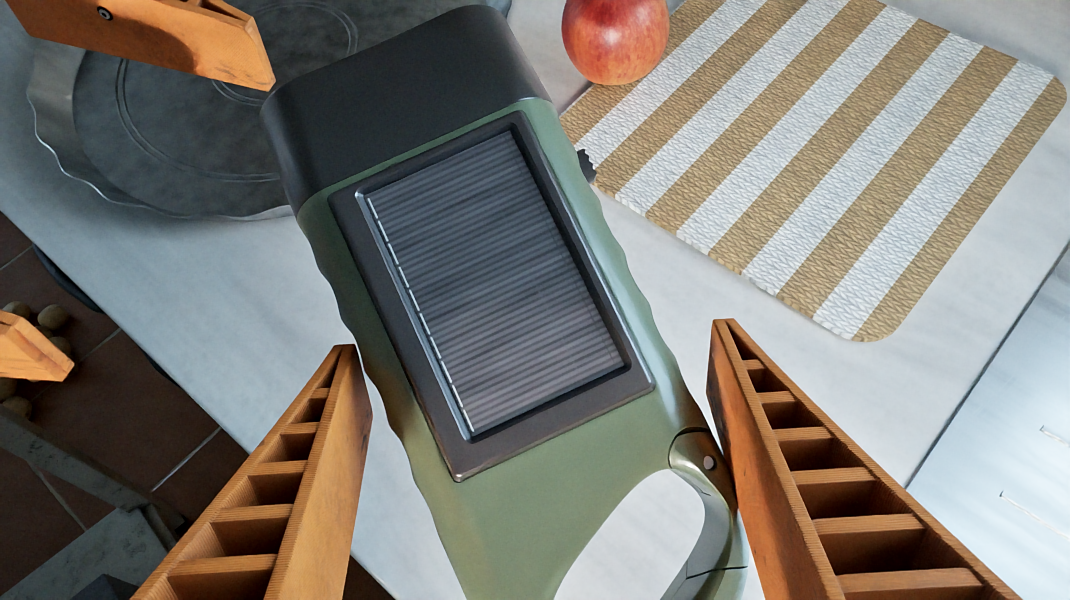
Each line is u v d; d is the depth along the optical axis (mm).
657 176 487
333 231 134
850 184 473
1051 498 375
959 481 382
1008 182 470
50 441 1008
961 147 480
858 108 502
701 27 550
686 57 537
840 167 479
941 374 412
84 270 492
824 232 457
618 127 510
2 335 130
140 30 179
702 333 435
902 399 407
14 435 953
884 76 514
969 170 471
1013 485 379
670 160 493
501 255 131
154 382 1485
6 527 1364
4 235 1696
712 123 505
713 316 440
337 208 132
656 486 394
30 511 1376
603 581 374
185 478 1383
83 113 558
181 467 1394
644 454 127
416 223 133
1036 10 538
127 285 483
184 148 534
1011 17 537
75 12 181
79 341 1545
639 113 515
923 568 100
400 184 134
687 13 559
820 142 490
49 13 185
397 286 130
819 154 486
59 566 1169
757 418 116
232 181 515
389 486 405
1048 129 487
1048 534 367
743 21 550
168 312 471
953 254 448
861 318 427
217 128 541
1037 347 413
